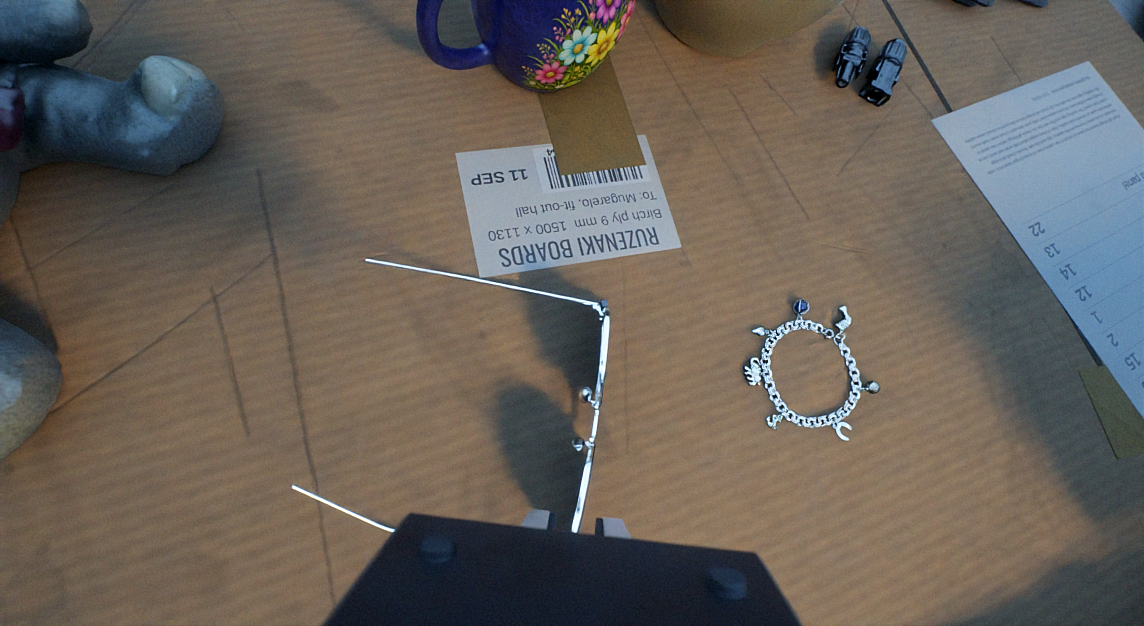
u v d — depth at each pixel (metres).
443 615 0.072
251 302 0.289
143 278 0.283
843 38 0.434
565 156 0.351
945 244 0.383
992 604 0.304
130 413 0.262
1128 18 0.553
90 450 0.254
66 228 0.284
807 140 0.392
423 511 0.270
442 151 0.338
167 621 0.238
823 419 0.320
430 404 0.288
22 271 0.274
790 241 0.360
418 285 0.307
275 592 0.248
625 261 0.334
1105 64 0.482
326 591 0.252
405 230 0.317
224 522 0.254
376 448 0.276
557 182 0.344
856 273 0.361
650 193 0.353
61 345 0.266
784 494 0.304
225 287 0.289
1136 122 0.463
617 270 0.332
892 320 0.354
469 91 0.355
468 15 0.376
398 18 0.365
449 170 0.334
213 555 0.249
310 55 0.344
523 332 0.309
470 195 0.331
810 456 0.314
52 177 0.292
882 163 0.397
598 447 0.295
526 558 0.089
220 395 0.271
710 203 0.359
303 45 0.345
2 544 0.237
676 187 0.359
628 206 0.347
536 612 0.075
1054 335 0.373
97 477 0.251
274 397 0.275
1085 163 0.435
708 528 0.291
